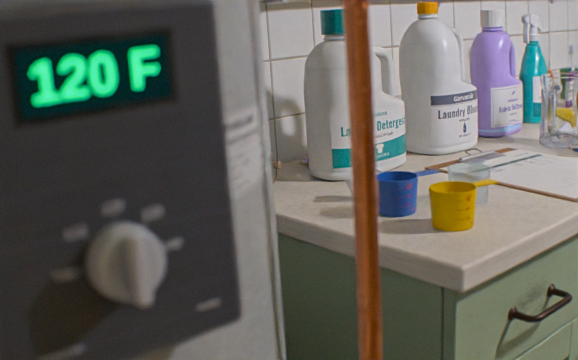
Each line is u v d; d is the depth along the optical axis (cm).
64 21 34.8
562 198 94.8
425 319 81.0
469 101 129.4
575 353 99.7
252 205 54.6
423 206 97.0
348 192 107.4
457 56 125.4
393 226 89.2
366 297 60.1
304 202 103.6
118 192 38.3
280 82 129.5
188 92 40.2
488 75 138.6
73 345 37.9
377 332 61.2
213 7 40.4
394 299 84.6
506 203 95.3
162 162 39.8
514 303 85.1
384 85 122.9
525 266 85.4
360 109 56.0
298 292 100.8
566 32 191.8
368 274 59.6
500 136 142.3
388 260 82.3
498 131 141.4
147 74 38.2
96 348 38.8
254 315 55.2
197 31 39.9
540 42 183.5
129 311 39.9
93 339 38.6
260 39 58.8
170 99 39.4
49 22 34.3
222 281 43.8
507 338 85.5
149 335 41.0
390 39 146.1
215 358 50.5
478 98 141.6
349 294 91.5
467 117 129.7
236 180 51.5
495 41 137.3
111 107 37.2
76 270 37.4
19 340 35.8
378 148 116.3
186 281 42.1
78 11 35.2
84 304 38.0
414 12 149.6
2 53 33.0
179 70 39.6
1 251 34.5
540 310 89.9
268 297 58.4
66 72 35.2
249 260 54.1
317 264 95.7
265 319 57.8
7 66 33.2
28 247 35.4
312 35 132.6
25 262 35.4
